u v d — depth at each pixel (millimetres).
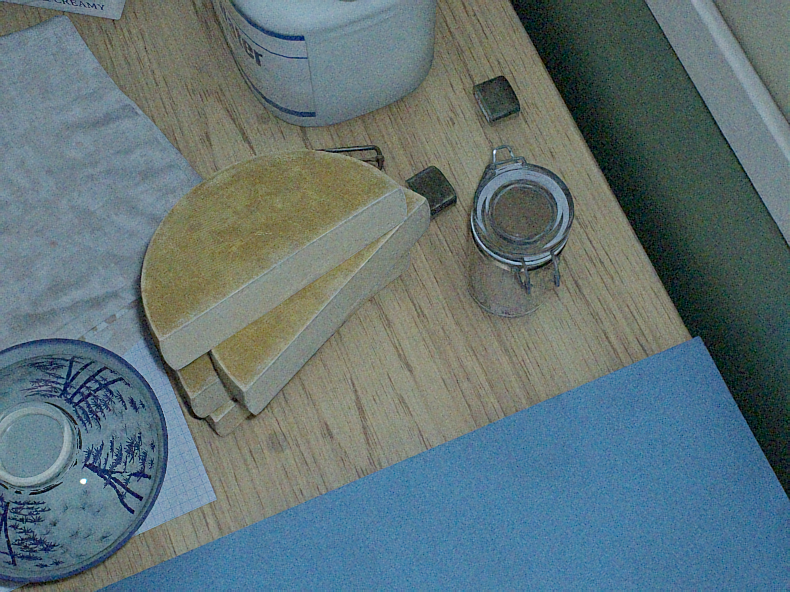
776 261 571
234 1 622
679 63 590
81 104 712
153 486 582
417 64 692
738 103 527
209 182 590
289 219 572
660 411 630
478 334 668
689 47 552
